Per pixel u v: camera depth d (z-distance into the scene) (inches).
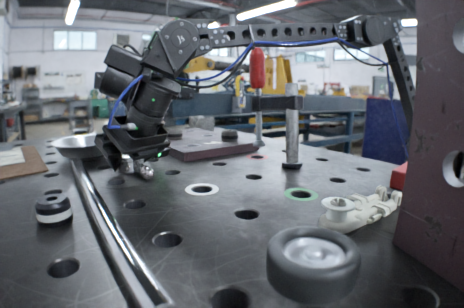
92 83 390.21
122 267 6.69
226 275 7.75
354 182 16.46
